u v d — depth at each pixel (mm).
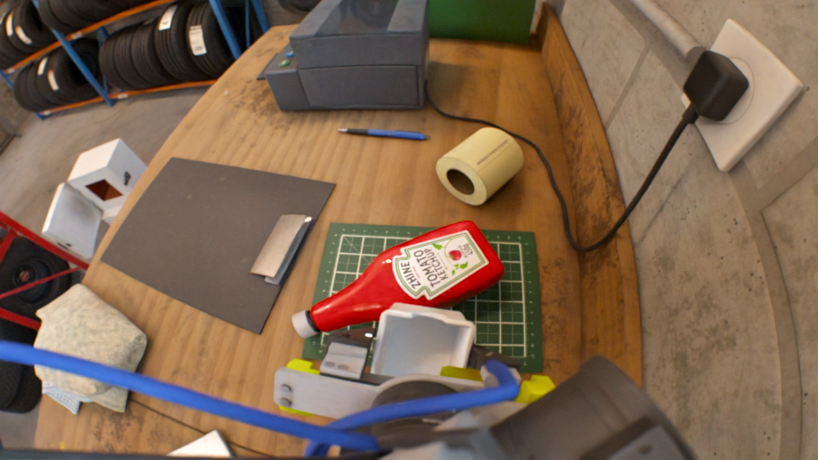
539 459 69
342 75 444
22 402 859
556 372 297
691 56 162
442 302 300
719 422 119
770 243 117
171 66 1738
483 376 189
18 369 861
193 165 473
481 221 394
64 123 2331
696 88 146
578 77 411
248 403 293
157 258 386
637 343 223
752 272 128
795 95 88
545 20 562
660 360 199
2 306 830
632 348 222
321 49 402
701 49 153
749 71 115
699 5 153
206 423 279
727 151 145
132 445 256
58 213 1098
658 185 242
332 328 311
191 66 1780
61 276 1188
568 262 360
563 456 66
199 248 390
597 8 351
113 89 2509
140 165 1463
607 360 82
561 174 428
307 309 347
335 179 440
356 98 485
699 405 142
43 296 1137
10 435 822
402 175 437
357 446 75
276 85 465
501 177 365
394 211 408
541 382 181
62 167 1916
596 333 279
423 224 396
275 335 332
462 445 53
